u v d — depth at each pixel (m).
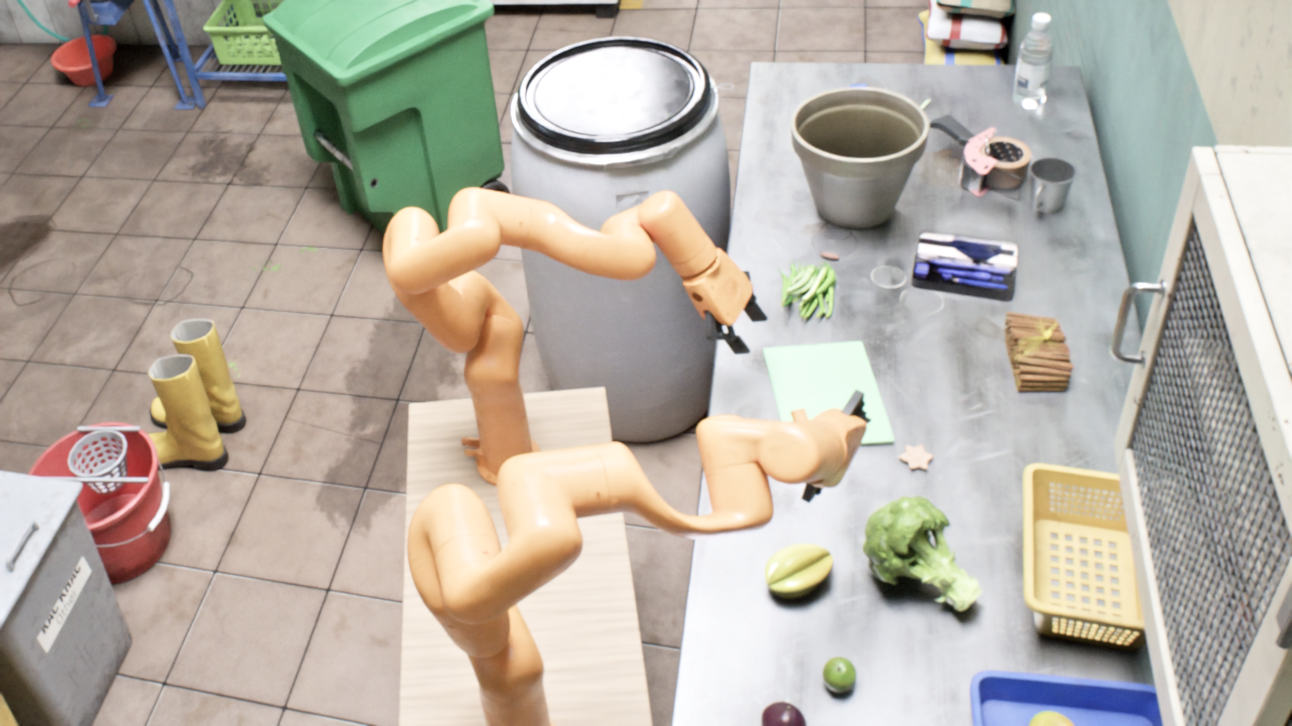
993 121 2.650
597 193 2.617
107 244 4.181
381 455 3.237
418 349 3.523
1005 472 1.955
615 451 1.506
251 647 2.852
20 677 2.514
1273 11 1.606
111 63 5.078
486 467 2.329
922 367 2.153
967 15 3.973
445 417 2.460
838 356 2.191
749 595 1.864
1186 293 1.249
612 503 1.488
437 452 2.393
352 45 3.366
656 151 2.567
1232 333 1.081
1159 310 1.322
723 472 1.510
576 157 2.598
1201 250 1.286
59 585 2.585
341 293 3.775
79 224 4.301
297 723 2.683
